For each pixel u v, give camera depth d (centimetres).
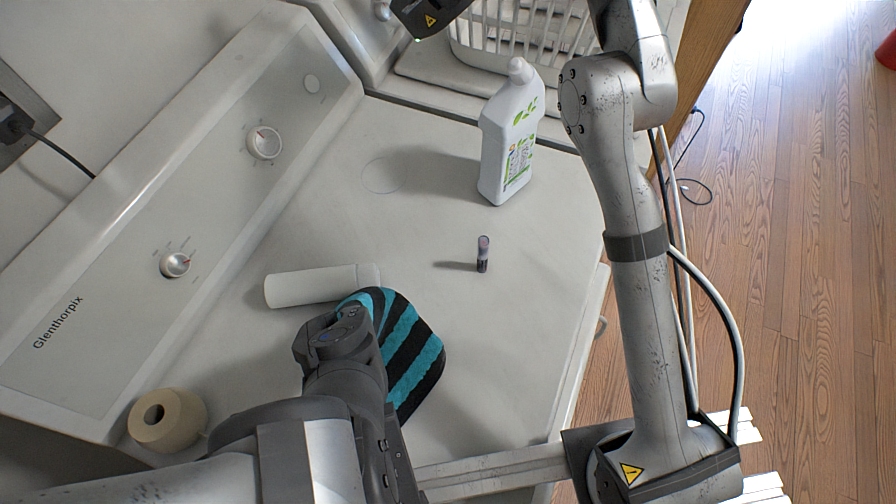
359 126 87.5
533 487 57.1
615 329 161.6
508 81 61.5
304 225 76.6
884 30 239.6
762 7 250.7
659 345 39.2
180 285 64.3
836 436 143.3
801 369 153.7
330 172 82.1
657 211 37.6
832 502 134.5
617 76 34.0
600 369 154.7
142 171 61.7
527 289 70.2
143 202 60.5
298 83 78.2
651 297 38.4
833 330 160.2
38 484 78.5
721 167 196.5
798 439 143.1
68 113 64.4
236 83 70.1
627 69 34.4
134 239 59.7
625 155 36.1
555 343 66.0
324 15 81.5
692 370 49.5
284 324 68.0
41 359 52.8
